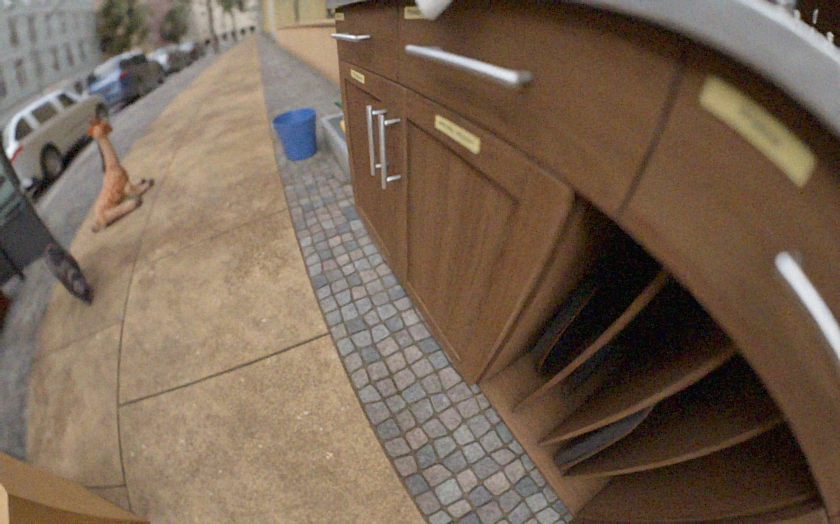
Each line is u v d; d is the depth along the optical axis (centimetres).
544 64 20.9
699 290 14.7
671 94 12.7
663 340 43.7
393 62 44.6
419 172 53.0
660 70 12.4
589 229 31.0
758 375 16.3
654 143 15.9
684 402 31.7
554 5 16.7
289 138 150.6
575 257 35.1
